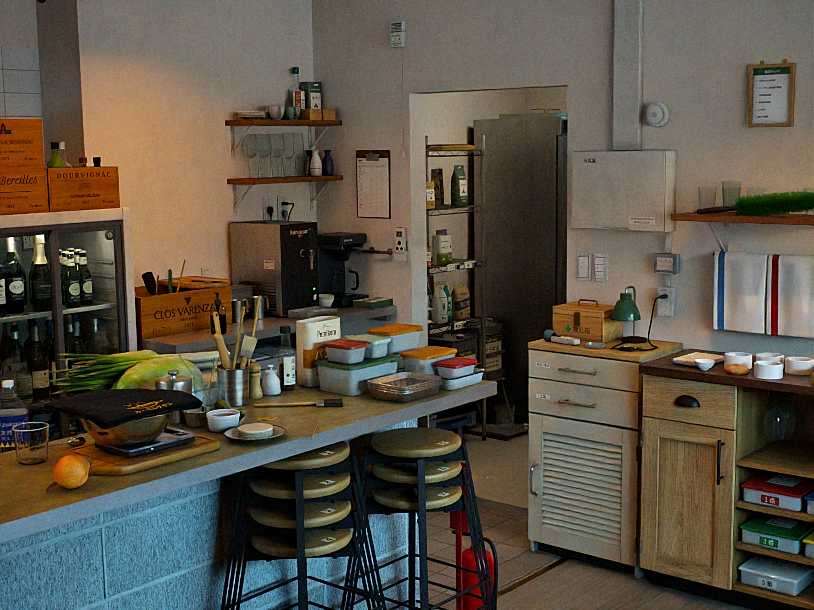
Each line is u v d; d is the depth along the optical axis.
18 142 4.288
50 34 4.935
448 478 3.393
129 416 2.608
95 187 4.569
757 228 4.441
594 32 4.802
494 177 6.969
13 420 3.163
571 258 5.007
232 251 5.492
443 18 5.305
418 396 3.361
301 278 5.379
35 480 2.595
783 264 4.326
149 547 3.003
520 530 5.163
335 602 3.589
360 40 5.652
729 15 4.413
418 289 5.665
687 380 4.238
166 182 5.220
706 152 4.541
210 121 5.389
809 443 4.394
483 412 6.709
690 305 4.664
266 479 3.064
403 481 3.358
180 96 5.242
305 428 3.040
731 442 4.153
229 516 3.214
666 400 4.305
